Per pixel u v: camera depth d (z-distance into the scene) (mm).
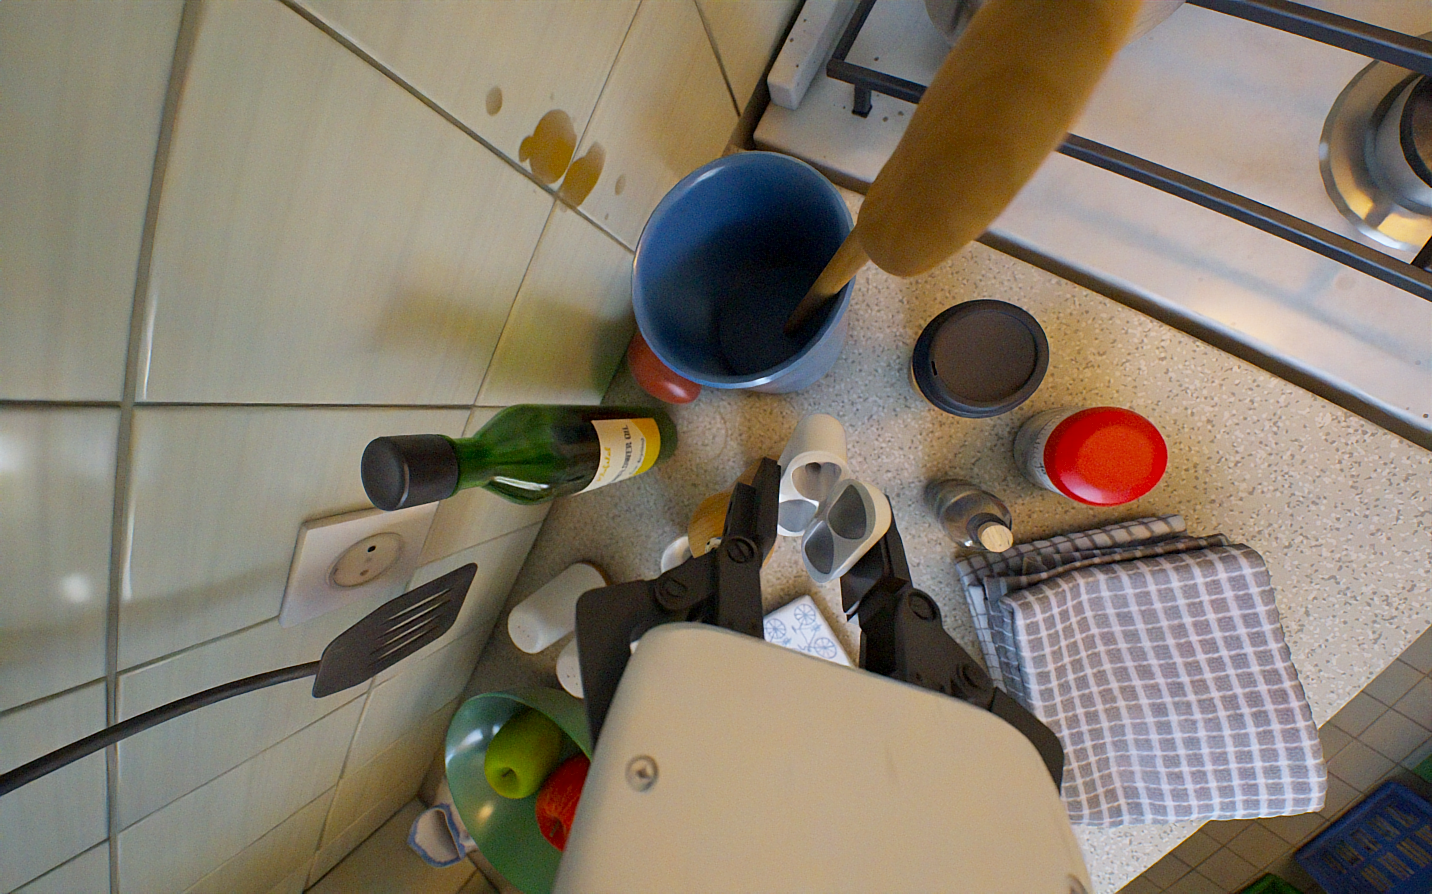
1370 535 217
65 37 86
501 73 174
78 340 113
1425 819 691
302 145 135
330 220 153
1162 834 262
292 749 295
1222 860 886
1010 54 52
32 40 82
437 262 198
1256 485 238
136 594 160
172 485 153
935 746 78
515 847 412
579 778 384
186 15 101
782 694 80
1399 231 207
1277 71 225
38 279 101
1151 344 254
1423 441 222
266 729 262
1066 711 225
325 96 133
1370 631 218
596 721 82
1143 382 257
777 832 61
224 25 106
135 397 132
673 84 260
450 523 315
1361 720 785
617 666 92
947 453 303
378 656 244
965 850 64
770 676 83
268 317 153
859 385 323
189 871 264
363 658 232
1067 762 224
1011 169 56
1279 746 191
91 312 113
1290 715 189
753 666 84
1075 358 270
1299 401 228
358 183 154
